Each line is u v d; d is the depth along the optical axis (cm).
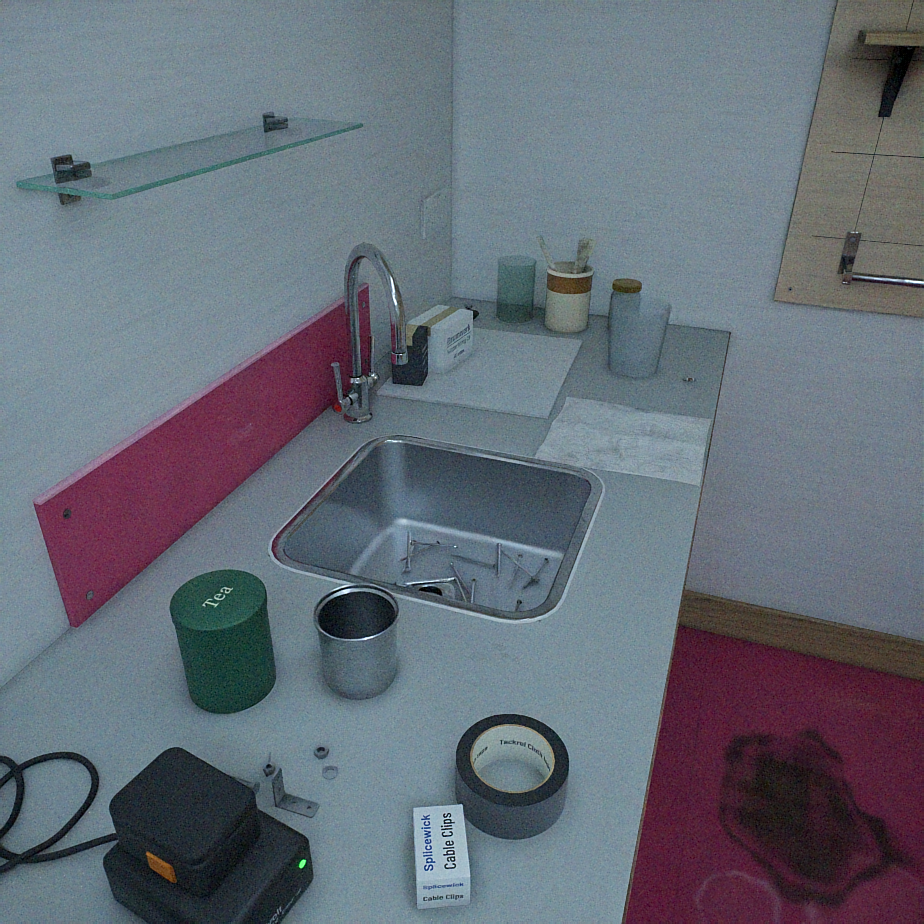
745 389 194.9
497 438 141.9
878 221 166.8
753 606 221.5
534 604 128.4
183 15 98.2
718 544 217.5
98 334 94.4
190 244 107.1
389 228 165.8
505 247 198.5
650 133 175.3
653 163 178.0
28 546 90.1
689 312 190.7
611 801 77.8
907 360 179.4
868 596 209.8
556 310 184.8
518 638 97.5
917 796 183.0
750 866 167.7
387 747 83.1
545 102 179.6
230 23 106.8
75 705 87.5
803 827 175.8
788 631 220.9
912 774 188.3
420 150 173.7
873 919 158.3
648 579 107.8
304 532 119.4
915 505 194.3
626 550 113.4
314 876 70.8
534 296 201.9
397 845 73.5
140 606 101.8
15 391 84.6
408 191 171.5
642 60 169.2
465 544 142.3
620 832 74.9
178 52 98.6
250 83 113.2
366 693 88.0
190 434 112.6
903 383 182.0
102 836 72.5
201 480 117.0
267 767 80.6
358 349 141.0
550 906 68.7
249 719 86.1
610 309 196.9
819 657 221.6
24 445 87.0
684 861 168.5
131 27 90.8
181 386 110.7
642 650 96.0
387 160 159.2
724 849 171.0
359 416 146.1
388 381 161.0
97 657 93.9
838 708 205.6
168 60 97.2
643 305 193.7
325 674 89.4
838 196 167.1
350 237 150.1
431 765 81.2
